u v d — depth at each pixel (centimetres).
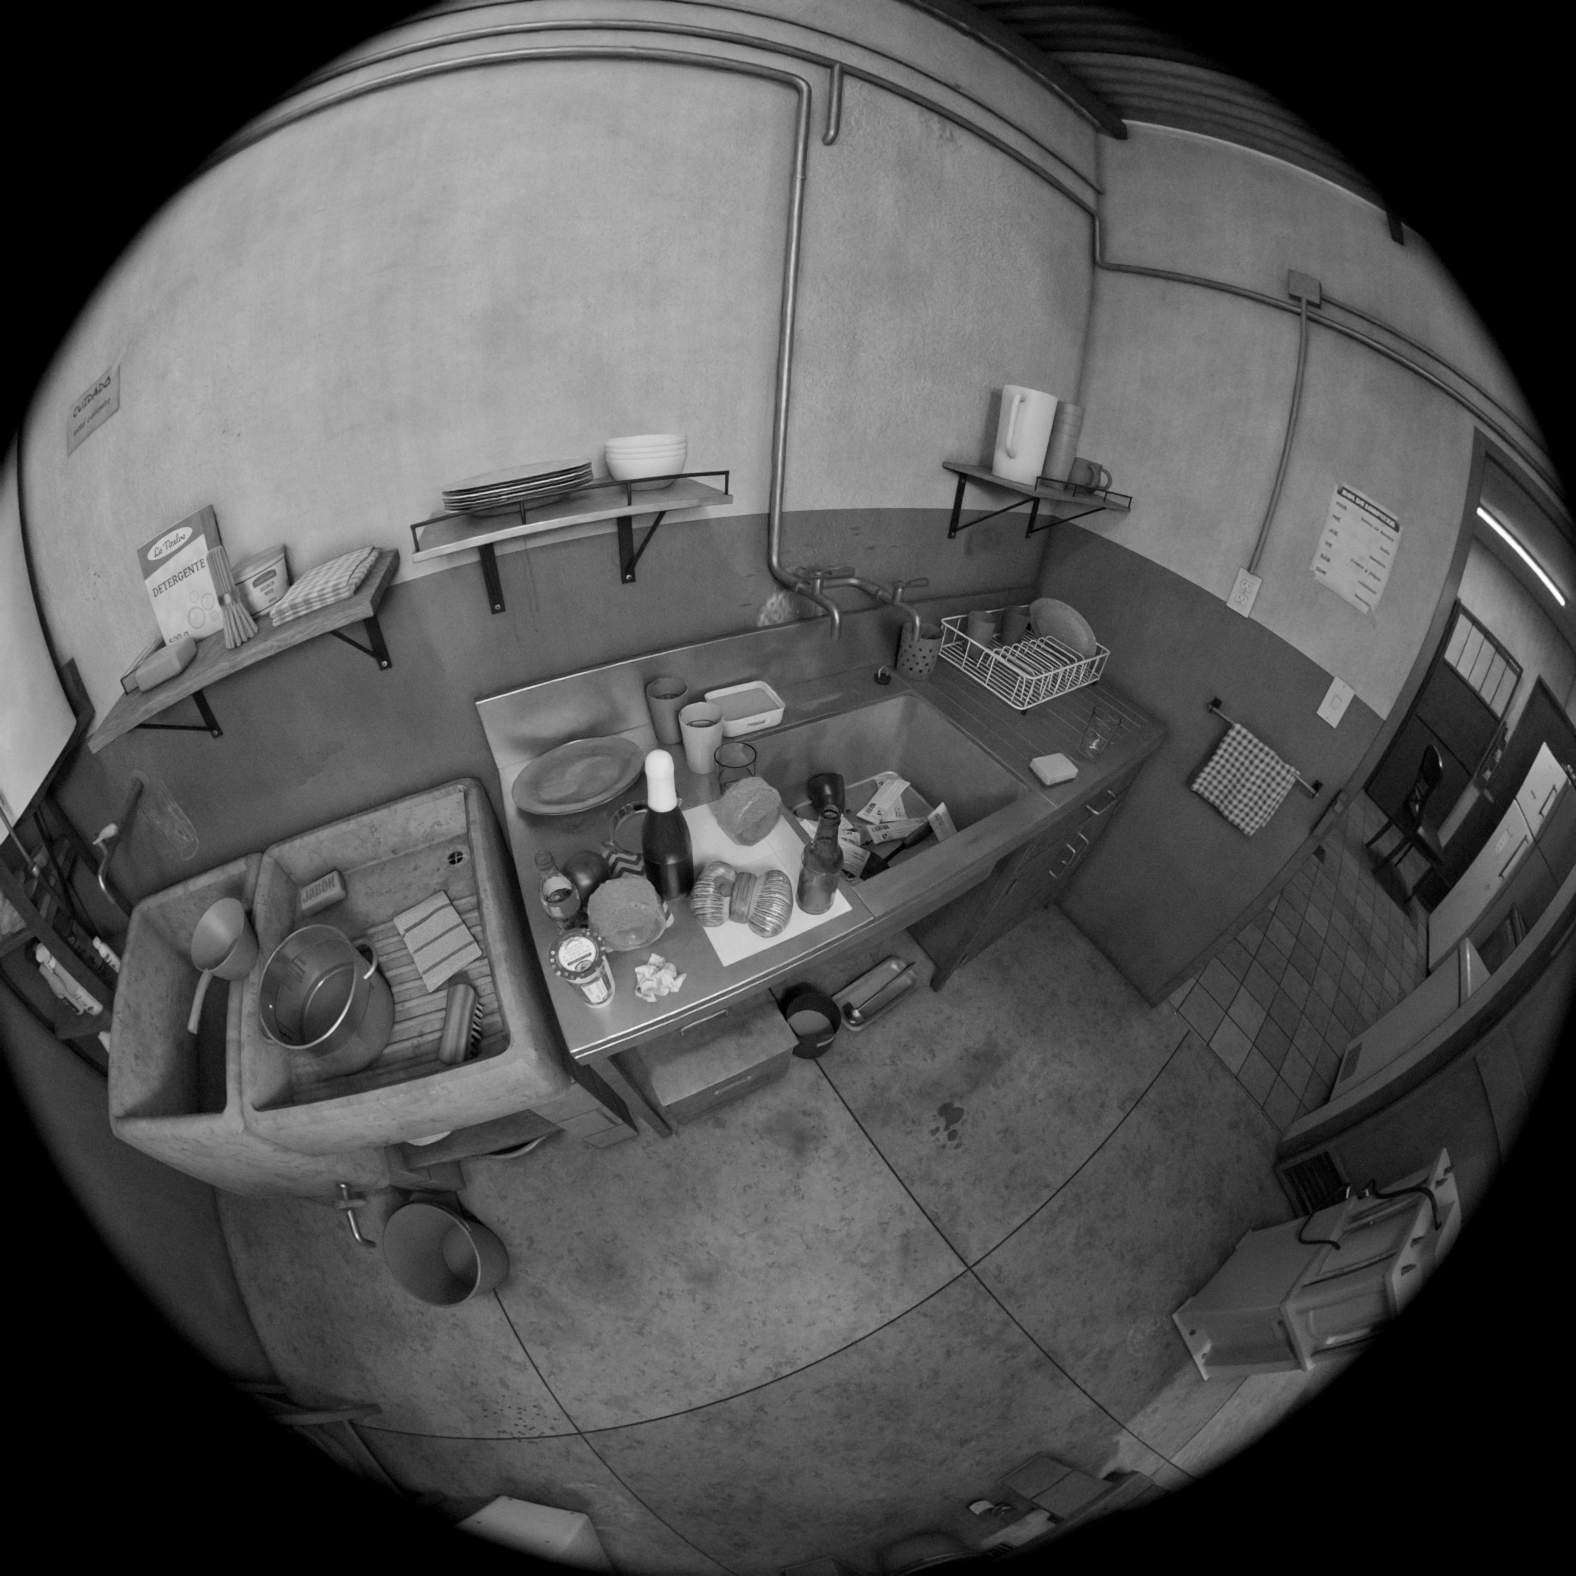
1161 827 131.0
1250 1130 94.7
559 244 43.5
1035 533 135.2
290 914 68.7
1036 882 131.9
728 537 91.6
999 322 83.5
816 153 44.5
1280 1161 77.8
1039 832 95.5
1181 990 145.6
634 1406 47.6
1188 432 85.0
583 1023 57.5
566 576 80.3
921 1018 145.4
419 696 77.1
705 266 55.8
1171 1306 54.4
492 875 74.5
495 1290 68.2
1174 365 78.2
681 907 72.9
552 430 63.7
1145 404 91.7
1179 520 98.8
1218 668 102.7
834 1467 32.8
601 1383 52.1
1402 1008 74.5
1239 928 108.0
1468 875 100.5
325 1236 59.1
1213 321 60.9
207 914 47.5
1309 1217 42.3
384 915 75.9
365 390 43.2
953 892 104.8
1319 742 79.1
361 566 49.9
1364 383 33.2
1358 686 65.7
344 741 72.2
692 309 60.4
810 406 81.5
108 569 24.0
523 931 82.2
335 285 28.8
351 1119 40.4
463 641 76.5
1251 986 141.0
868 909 74.7
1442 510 28.3
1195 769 116.5
